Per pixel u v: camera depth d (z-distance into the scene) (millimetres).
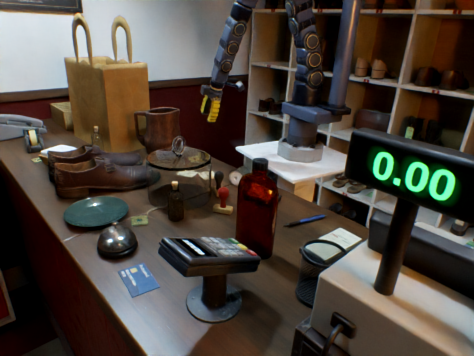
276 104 2447
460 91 1606
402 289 382
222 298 588
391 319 344
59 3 1560
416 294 375
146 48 1927
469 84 1794
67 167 961
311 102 1112
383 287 369
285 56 2631
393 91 2097
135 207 912
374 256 438
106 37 1759
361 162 347
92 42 1721
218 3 2147
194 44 2130
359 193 2135
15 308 1749
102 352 908
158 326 555
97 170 949
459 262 359
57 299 1267
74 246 741
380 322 354
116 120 1230
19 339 1580
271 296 631
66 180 918
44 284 1427
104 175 962
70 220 815
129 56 1295
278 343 536
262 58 2503
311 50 1053
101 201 913
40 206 892
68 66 1323
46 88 1649
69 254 718
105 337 836
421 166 304
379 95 2168
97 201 911
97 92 1220
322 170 1109
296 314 593
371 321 362
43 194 954
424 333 326
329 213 933
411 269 416
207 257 507
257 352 519
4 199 1684
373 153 335
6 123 1351
